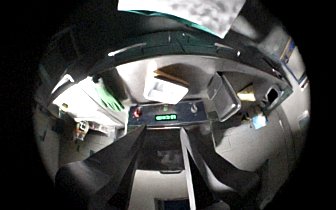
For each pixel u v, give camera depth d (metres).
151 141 0.261
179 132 0.276
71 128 0.683
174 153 0.239
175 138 0.266
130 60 0.196
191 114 0.307
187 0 0.114
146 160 0.228
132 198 0.367
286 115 0.576
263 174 0.354
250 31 0.436
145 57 0.195
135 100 0.337
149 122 0.297
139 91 0.291
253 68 0.188
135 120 0.302
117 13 0.346
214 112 0.504
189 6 0.137
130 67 0.198
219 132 0.669
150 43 0.341
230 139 0.620
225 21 0.163
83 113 0.400
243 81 0.255
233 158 0.521
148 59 0.187
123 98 0.315
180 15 0.174
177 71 0.229
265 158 0.409
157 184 0.464
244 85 0.275
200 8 0.138
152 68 0.213
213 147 0.239
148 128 0.288
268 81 0.225
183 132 0.073
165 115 0.309
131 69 0.205
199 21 0.190
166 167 0.216
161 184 0.465
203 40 0.378
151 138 0.267
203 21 0.187
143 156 0.234
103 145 0.611
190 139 0.058
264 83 0.244
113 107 0.303
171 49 0.266
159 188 0.444
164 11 0.158
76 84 0.188
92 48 0.586
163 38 0.394
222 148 0.588
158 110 0.322
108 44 0.646
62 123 0.498
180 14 0.170
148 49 0.284
